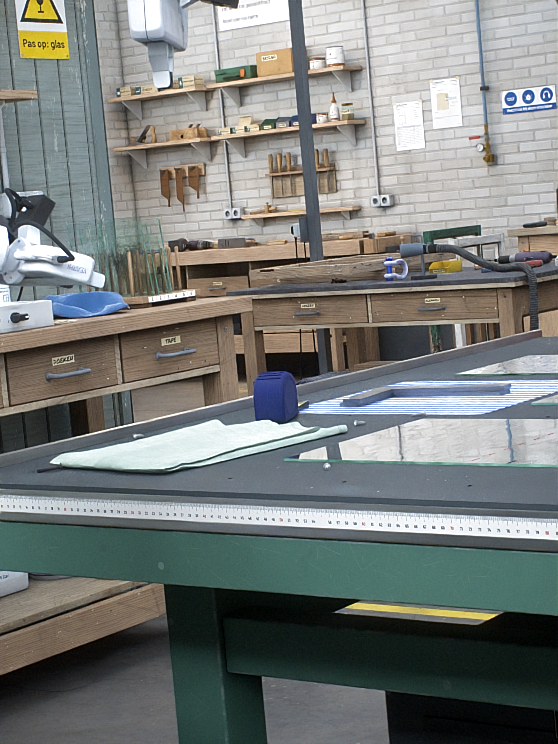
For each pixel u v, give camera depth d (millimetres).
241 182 11652
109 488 1882
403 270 7642
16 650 4013
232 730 2090
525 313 7218
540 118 10264
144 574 1867
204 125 11775
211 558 1808
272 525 1748
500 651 1846
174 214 12039
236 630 2063
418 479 1756
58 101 4991
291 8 8466
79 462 2029
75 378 4150
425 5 10626
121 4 12073
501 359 2884
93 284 2284
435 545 1640
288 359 11608
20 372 4003
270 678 4189
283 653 2025
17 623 4080
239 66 11535
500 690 1853
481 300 7179
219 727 2086
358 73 10981
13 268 2257
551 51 10162
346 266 7558
